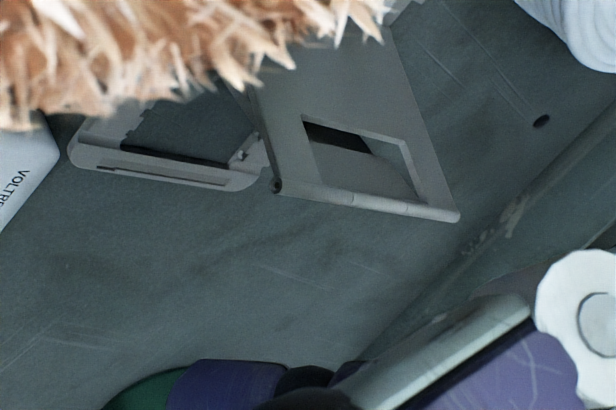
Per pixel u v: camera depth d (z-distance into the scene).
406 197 0.321
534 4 0.360
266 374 0.132
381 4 0.078
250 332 0.543
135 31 0.058
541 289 0.097
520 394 0.092
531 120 0.496
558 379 0.094
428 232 0.547
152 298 0.462
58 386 0.488
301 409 0.087
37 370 0.466
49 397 0.493
